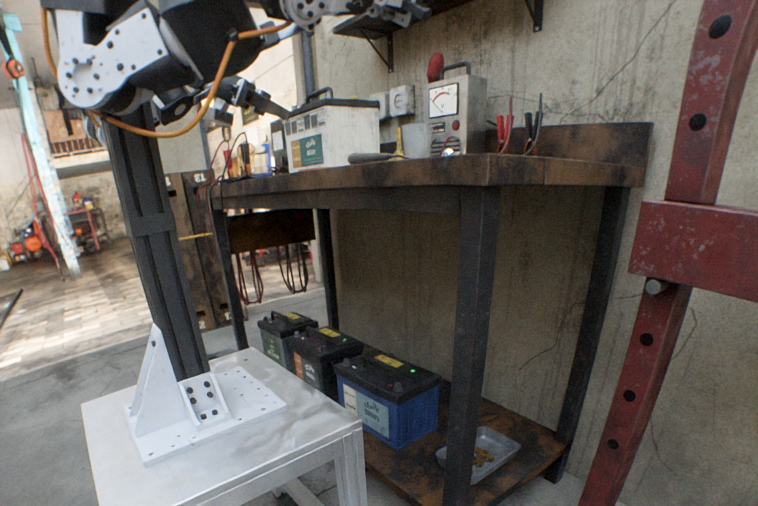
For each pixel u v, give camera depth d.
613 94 0.710
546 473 1.165
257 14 3.889
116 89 0.319
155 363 0.594
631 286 0.851
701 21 0.352
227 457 0.581
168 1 0.279
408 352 1.626
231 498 0.554
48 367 2.250
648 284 0.496
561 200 0.905
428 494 0.947
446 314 1.375
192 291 2.395
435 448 1.099
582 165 0.573
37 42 5.093
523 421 1.185
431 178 0.535
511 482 0.962
